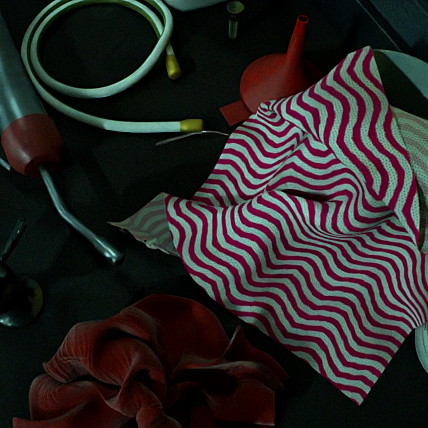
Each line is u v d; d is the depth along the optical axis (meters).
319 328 0.510
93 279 0.522
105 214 0.552
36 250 0.532
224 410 0.458
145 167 0.577
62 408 0.454
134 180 0.570
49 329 0.499
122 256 0.489
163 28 0.647
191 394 0.473
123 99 0.614
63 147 0.556
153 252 0.537
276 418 0.474
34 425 0.437
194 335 0.481
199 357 0.474
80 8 0.674
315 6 0.688
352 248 0.494
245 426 0.465
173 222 0.528
